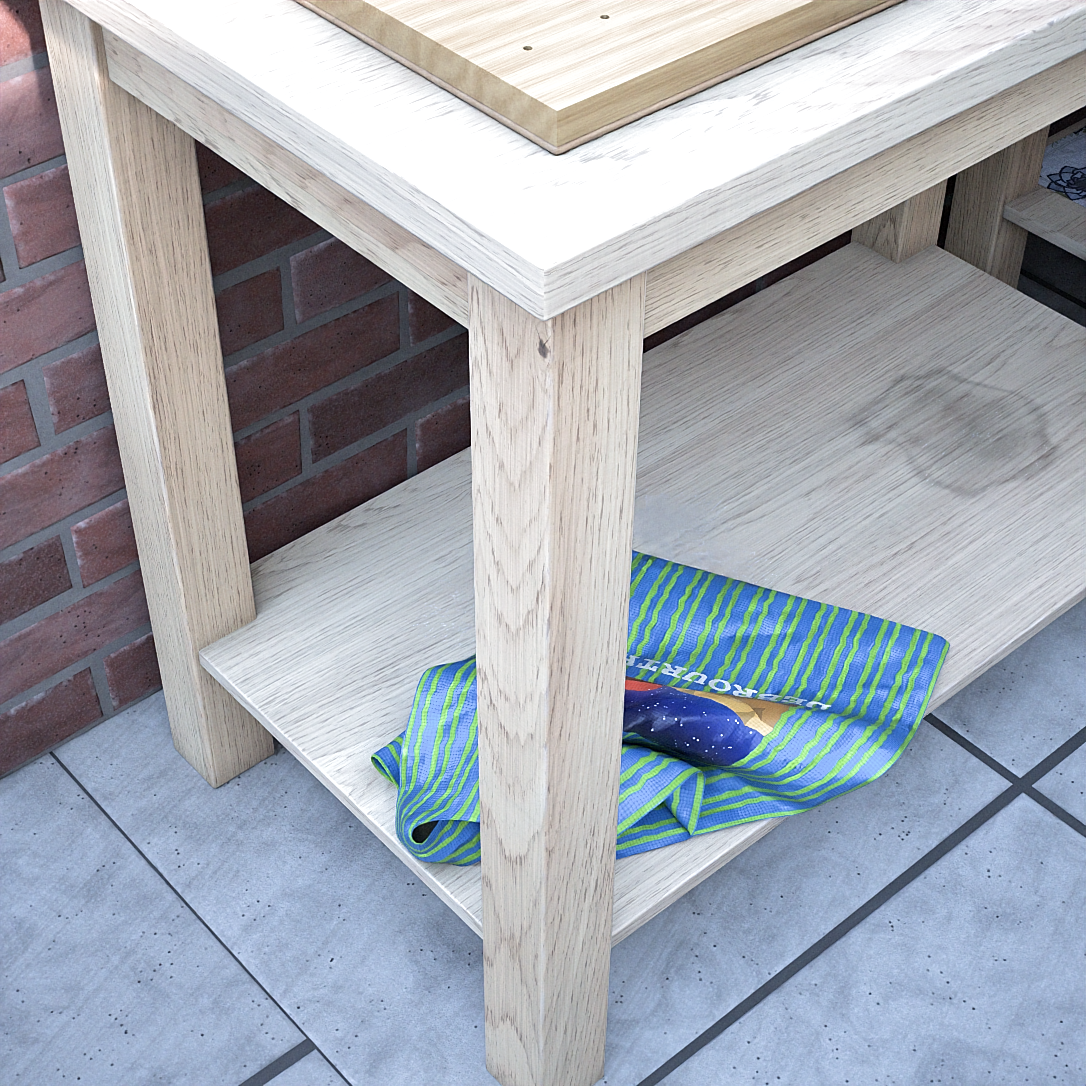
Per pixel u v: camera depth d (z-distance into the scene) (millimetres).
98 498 1471
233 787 1561
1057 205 1930
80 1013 1399
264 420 1553
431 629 1471
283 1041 1383
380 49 909
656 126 861
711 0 903
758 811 1334
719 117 868
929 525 1564
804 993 1415
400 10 893
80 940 1448
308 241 1482
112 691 1598
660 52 864
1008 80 944
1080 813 1545
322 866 1501
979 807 1550
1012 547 1544
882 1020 1398
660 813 1334
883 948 1446
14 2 1197
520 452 937
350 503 1680
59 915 1465
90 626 1540
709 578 1504
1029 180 1938
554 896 1161
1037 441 1646
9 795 1554
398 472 1702
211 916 1465
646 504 1582
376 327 1583
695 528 1560
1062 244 1896
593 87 839
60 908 1470
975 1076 1363
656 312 929
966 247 1990
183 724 1541
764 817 1331
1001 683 1654
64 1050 1375
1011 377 1714
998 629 1474
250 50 914
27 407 1377
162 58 955
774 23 893
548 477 929
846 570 1523
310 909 1470
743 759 1295
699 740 1286
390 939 1449
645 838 1318
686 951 1443
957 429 1658
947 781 1570
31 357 1355
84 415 1418
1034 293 2096
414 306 1599
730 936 1453
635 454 967
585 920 1207
